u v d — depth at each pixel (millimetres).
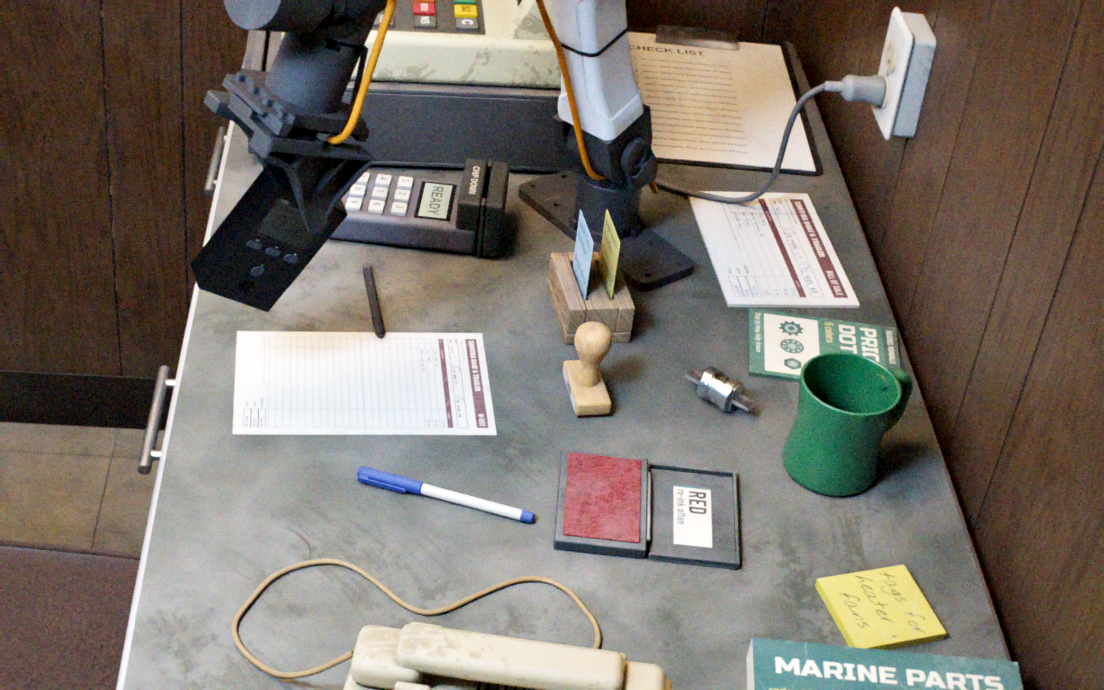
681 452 1396
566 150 1567
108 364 2407
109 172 2213
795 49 2036
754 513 1344
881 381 1364
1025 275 1295
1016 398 1302
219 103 1211
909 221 1601
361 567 1254
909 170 1607
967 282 1429
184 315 2360
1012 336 1317
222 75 2128
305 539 1272
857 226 1709
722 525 1326
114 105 2147
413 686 1085
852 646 1229
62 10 2059
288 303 1510
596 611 1241
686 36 1994
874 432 1332
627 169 1546
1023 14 1314
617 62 1478
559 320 1517
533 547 1289
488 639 1101
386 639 1110
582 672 1085
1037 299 1268
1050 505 1221
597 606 1245
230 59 2115
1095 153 1166
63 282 2315
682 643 1223
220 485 1310
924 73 1552
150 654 1163
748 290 1591
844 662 1189
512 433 1395
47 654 1507
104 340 2381
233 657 1170
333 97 1206
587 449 1388
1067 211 1215
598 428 1411
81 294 2329
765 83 1934
